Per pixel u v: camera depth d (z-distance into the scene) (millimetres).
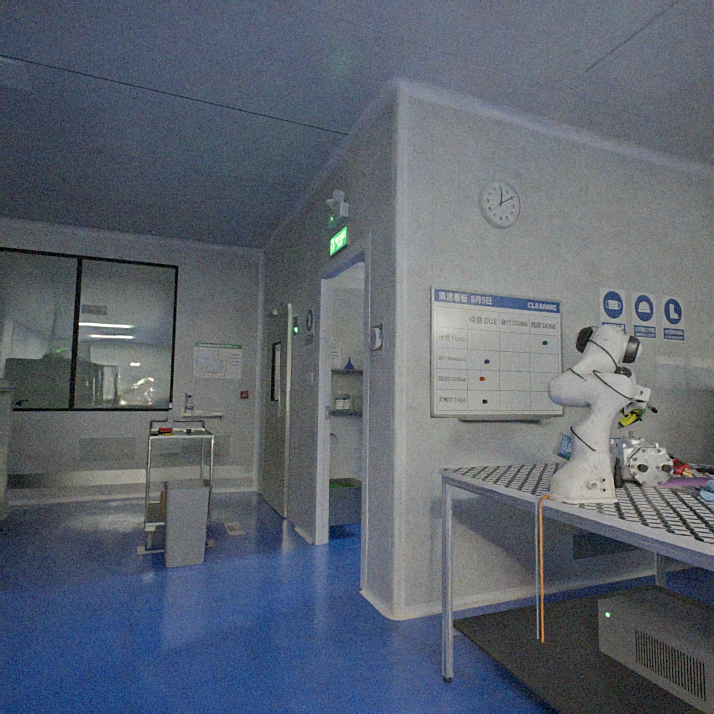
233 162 3852
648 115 3137
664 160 3672
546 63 2662
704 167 3815
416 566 2666
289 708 1838
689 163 3752
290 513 4565
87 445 5329
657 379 3481
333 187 3826
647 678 1654
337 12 2327
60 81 2874
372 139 3146
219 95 2988
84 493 5290
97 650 2232
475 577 2803
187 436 3786
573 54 2590
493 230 3025
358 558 3537
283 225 5245
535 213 3164
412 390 2732
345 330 4706
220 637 2366
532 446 3023
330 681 2015
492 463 2902
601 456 1519
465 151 2986
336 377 4638
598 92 2908
